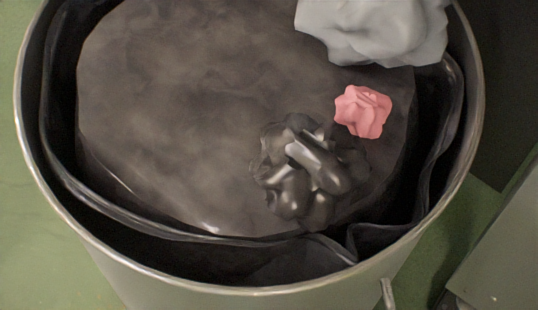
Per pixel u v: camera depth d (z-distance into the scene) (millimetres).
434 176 944
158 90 796
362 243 792
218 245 744
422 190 772
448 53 872
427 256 1275
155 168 755
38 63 829
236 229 732
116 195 766
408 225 741
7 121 1371
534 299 893
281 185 673
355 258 735
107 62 814
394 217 898
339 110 755
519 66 914
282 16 843
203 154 764
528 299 903
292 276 786
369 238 778
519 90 947
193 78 805
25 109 776
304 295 721
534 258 823
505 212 794
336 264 763
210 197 746
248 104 792
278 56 818
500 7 861
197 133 774
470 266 941
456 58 851
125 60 815
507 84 954
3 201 1300
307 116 718
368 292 847
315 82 805
